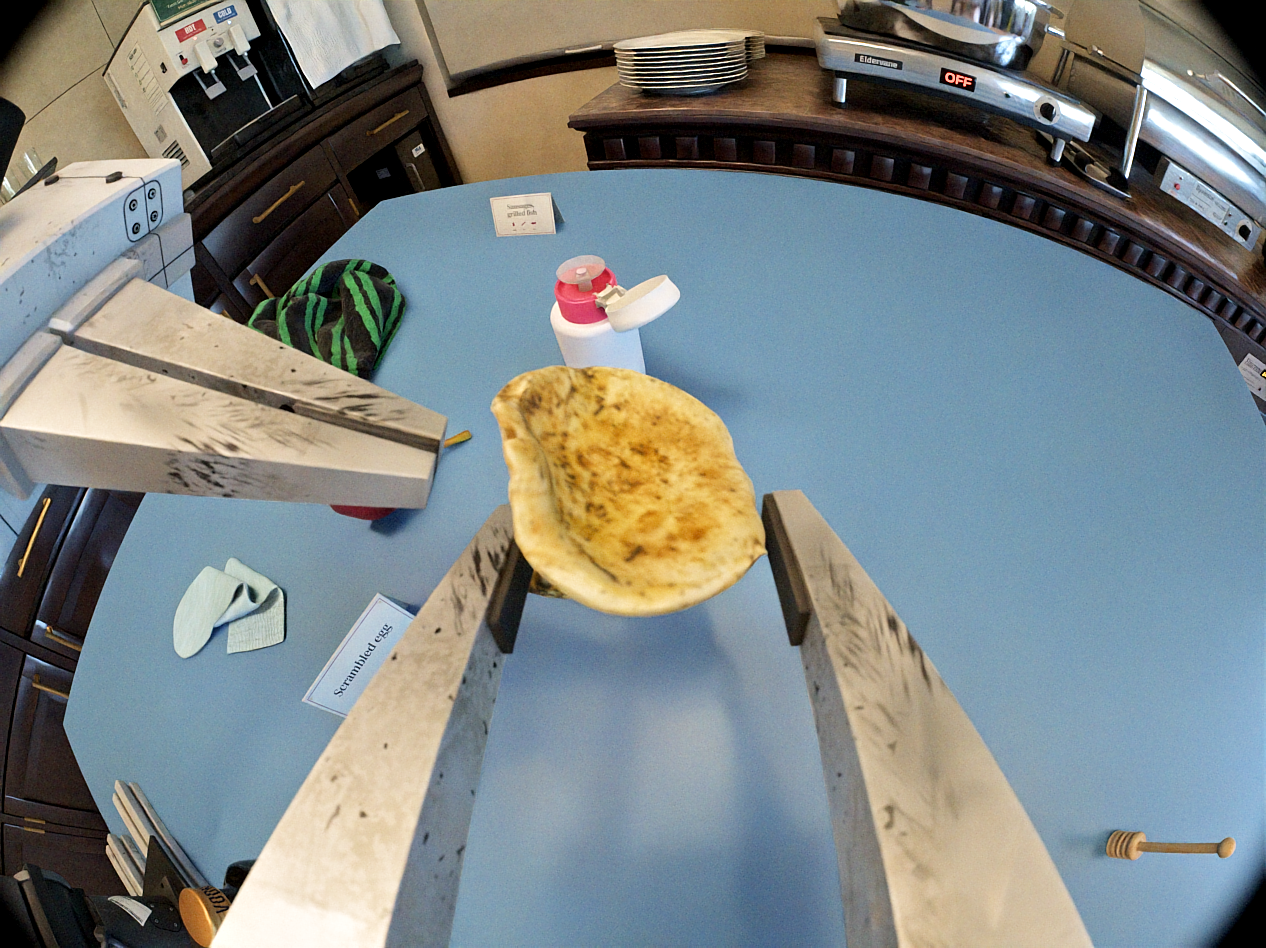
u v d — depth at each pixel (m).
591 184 0.595
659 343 0.393
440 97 1.128
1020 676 0.209
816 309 0.390
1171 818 0.107
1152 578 0.204
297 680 0.283
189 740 0.259
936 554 0.262
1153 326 0.323
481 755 0.063
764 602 0.269
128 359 0.060
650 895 0.190
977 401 0.314
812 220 0.472
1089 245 0.444
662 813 0.216
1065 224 0.448
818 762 0.216
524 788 0.232
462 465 0.359
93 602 0.526
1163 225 0.320
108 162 0.061
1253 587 0.150
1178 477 0.232
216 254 0.703
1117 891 0.100
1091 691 0.186
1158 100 0.215
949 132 0.454
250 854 0.207
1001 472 0.280
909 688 0.050
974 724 0.203
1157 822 0.113
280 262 0.886
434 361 0.433
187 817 0.219
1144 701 0.165
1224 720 0.118
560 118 1.152
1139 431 0.265
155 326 0.065
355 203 1.039
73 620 0.471
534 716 0.254
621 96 0.627
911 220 0.459
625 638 0.272
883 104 0.525
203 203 0.611
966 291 0.382
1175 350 0.299
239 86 0.634
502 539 0.088
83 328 0.053
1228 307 0.302
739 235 0.468
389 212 0.706
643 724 0.244
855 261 0.422
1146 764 0.141
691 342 0.388
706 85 0.559
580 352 0.311
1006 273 0.392
